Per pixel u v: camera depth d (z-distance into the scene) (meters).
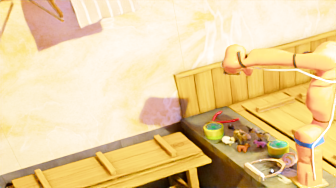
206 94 2.942
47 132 2.733
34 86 2.547
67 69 2.555
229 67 2.042
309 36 2.968
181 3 2.559
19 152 2.746
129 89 2.753
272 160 2.530
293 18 2.853
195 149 2.796
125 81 2.714
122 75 2.686
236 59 2.020
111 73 2.656
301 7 2.828
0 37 2.343
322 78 1.983
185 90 2.872
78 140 2.834
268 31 2.846
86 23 2.115
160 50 2.677
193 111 2.982
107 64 2.617
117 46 2.576
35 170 2.759
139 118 2.890
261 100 3.027
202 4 2.604
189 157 2.822
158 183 3.245
